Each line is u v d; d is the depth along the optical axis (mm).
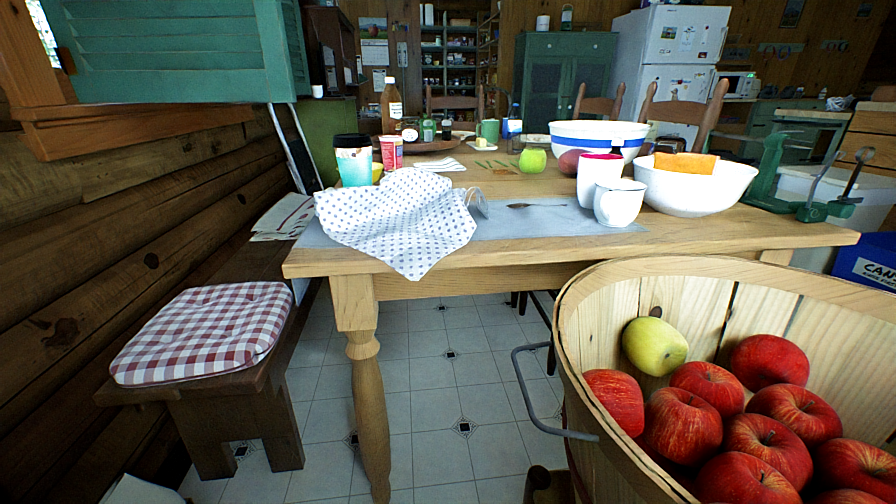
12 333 596
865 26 4239
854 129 1844
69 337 674
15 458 578
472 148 1472
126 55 632
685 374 434
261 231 1335
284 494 931
